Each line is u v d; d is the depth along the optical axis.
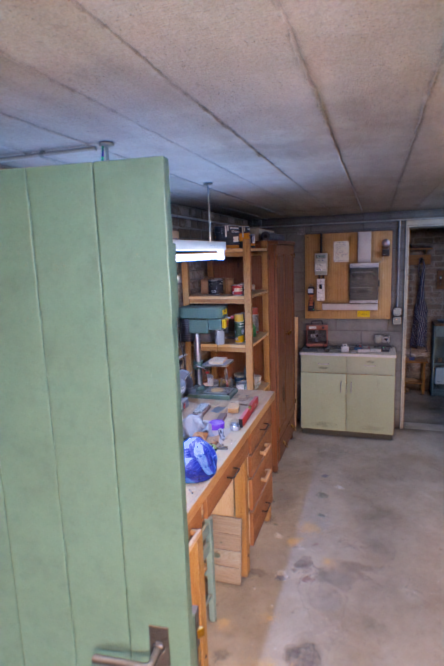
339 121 1.269
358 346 4.504
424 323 5.690
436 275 5.694
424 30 0.752
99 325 0.836
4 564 0.985
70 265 0.828
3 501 0.957
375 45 0.802
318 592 2.494
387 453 4.157
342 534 2.995
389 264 4.468
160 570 0.899
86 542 0.927
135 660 0.951
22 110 1.082
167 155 1.617
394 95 1.067
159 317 0.808
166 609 0.911
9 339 0.884
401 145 1.586
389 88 1.019
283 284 3.825
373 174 2.185
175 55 0.808
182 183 2.246
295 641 2.185
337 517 3.188
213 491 1.958
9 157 1.498
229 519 2.577
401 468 3.864
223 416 2.591
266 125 1.277
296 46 0.784
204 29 0.719
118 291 0.816
